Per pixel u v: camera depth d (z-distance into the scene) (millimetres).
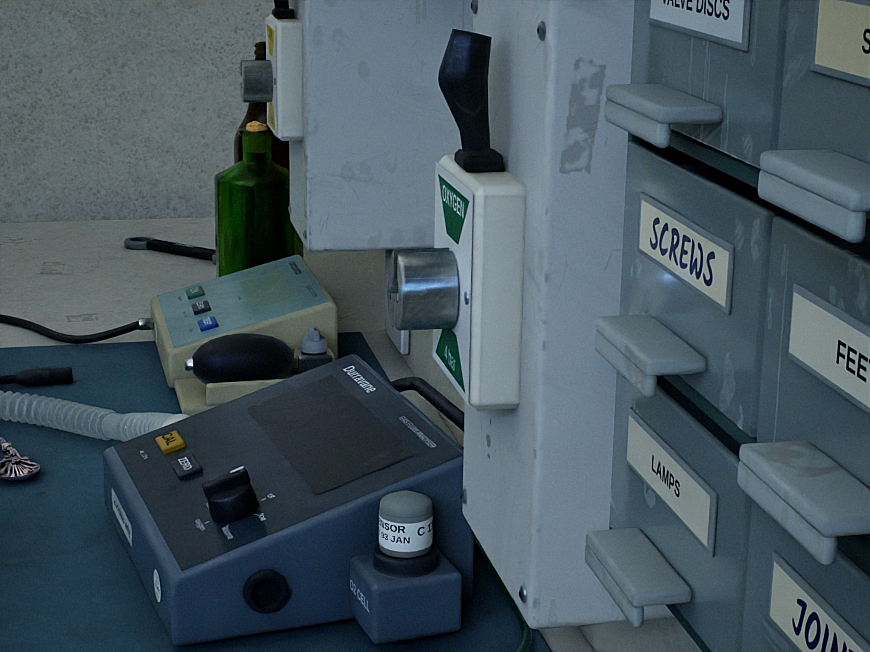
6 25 2061
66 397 1396
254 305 1460
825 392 474
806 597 490
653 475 621
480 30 777
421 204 1450
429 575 941
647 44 612
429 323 744
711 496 564
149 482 1061
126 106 2120
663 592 586
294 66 1416
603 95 673
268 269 1562
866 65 438
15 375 1417
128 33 2095
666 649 834
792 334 491
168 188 2161
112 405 1378
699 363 564
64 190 2132
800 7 480
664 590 587
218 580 940
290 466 1029
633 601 585
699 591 582
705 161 567
